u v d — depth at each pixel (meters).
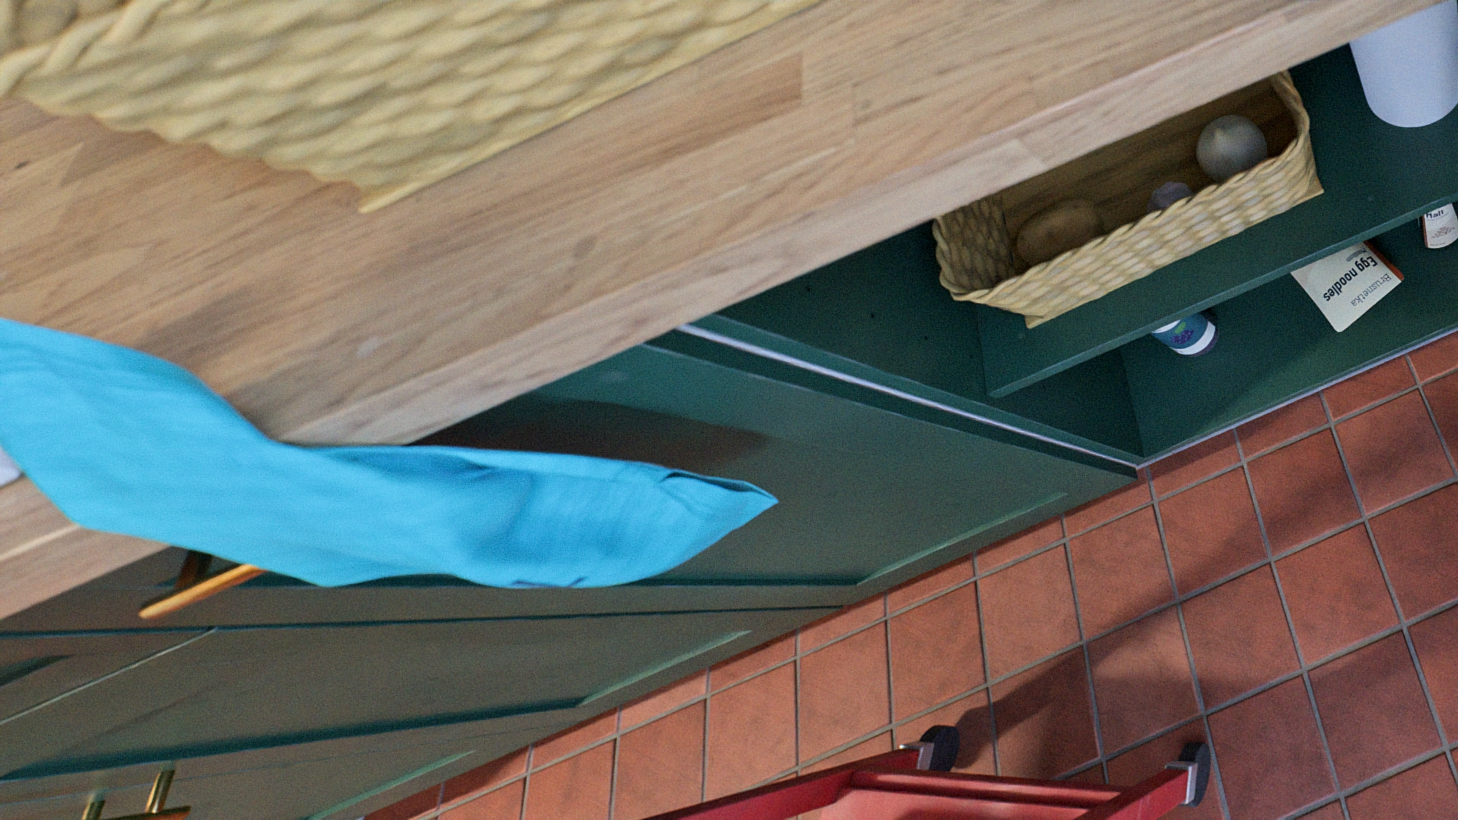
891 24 0.404
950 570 1.184
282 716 0.689
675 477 0.517
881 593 1.186
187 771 0.693
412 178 0.399
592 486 0.477
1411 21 0.642
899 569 0.981
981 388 0.729
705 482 0.536
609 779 1.127
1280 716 1.024
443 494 0.390
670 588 0.757
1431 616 1.049
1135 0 0.381
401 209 0.404
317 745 0.755
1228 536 1.139
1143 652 1.087
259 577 0.503
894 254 0.683
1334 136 0.798
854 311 0.601
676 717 1.153
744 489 0.565
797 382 0.545
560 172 0.396
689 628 0.873
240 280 0.400
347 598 0.552
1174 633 1.092
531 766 1.157
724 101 0.399
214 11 0.303
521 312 0.357
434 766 0.956
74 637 0.471
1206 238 0.745
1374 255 1.084
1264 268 0.743
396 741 0.826
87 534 0.351
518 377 0.373
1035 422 0.800
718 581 0.802
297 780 0.834
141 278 0.415
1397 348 1.050
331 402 0.352
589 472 0.448
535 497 0.457
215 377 0.372
